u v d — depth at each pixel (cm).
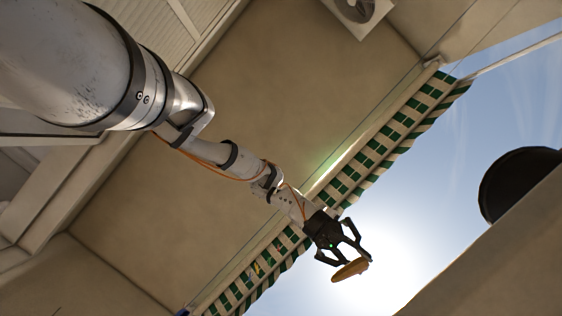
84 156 163.0
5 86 12.9
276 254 208.5
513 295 11.1
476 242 12.3
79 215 224.4
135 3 91.6
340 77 203.9
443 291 11.9
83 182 166.2
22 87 12.9
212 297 216.7
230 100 207.2
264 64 202.3
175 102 25.9
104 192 220.7
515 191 17.9
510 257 10.8
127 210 223.4
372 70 202.9
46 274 185.0
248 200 221.6
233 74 203.7
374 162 193.1
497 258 11.1
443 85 185.3
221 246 229.0
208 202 222.0
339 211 190.0
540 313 11.2
